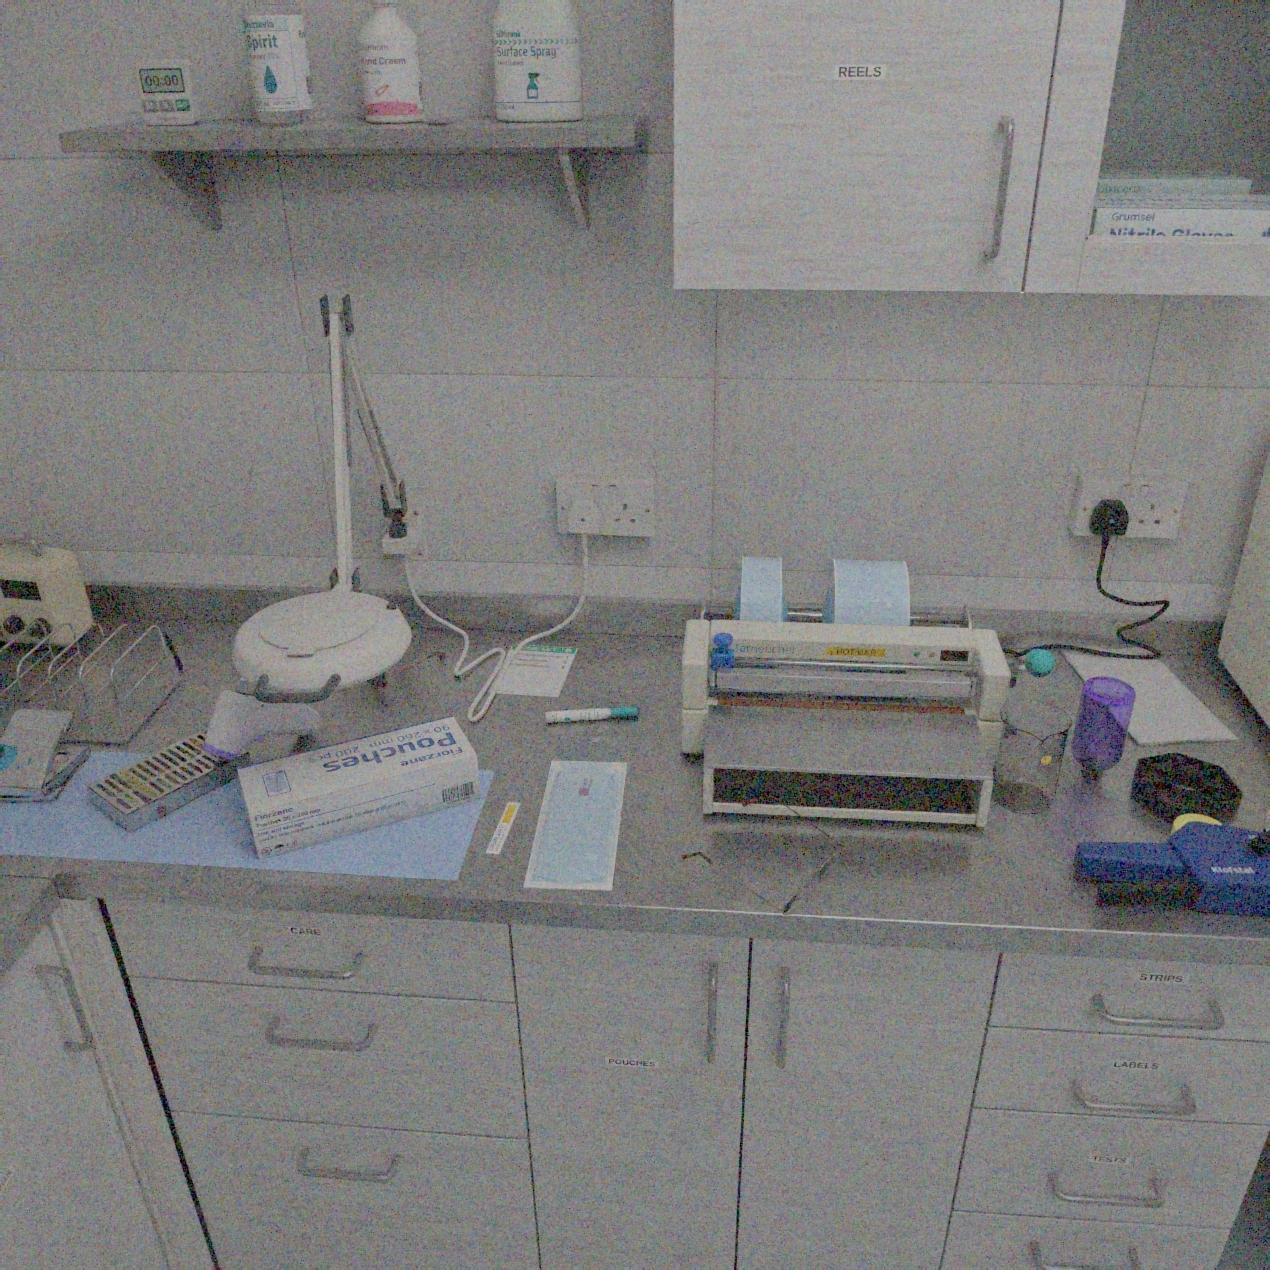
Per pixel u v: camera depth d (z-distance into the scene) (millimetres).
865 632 1495
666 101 1457
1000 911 1240
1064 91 1126
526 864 1320
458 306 1607
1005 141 1119
